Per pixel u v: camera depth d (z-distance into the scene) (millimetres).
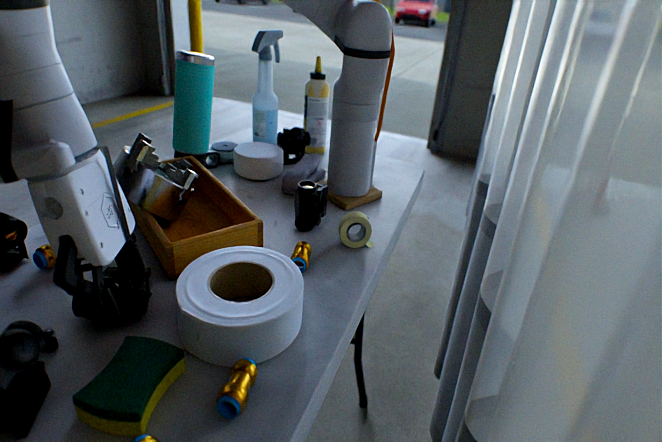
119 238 472
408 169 1049
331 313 554
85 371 440
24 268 577
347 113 772
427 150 3704
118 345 474
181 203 672
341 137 795
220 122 3863
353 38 710
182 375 447
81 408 380
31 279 558
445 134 3646
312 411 446
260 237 650
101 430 384
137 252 535
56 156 365
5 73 368
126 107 4002
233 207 703
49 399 408
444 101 3488
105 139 3209
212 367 459
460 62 3391
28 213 2174
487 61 3317
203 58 803
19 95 377
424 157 3531
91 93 4027
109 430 381
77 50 3801
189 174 657
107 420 375
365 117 776
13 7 354
